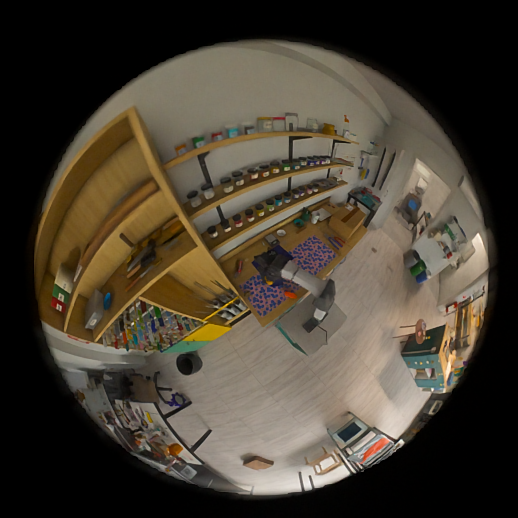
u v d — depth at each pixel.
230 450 0.514
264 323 0.806
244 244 1.071
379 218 2.086
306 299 0.876
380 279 1.720
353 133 0.659
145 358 1.287
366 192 1.557
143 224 0.447
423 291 1.376
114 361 0.651
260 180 0.563
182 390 1.125
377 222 2.190
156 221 0.491
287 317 0.829
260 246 1.109
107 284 0.398
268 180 0.553
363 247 2.072
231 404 1.065
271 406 1.037
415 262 1.464
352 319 1.502
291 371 1.281
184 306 0.739
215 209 0.704
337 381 1.102
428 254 1.178
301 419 0.867
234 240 1.002
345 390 0.997
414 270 1.530
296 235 1.141
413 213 2.223
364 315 1.494
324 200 1.313
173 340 0.863
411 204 1.912
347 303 1.627
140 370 1.181
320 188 0.927
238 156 0.525
